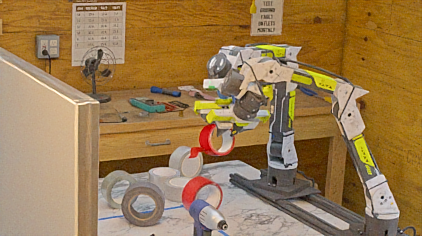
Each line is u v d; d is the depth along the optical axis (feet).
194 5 13.995
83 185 4.713
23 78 5.333
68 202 4.800
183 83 14.275
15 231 5.830
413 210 14.287
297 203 8.644
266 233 7.798
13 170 5.723
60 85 5.027
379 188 7.243
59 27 12.964
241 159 15.249
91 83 13.466
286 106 8.382
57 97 4.798
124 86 13.760
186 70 14.239
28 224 5.537
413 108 14.091
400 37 14.237
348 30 15.535
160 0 13.673
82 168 4.683
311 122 13.339
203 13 14.115
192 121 12.170
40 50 12.735
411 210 14.334
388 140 14.755
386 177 14.883
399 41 14.270
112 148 11.768
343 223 8.133
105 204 8.352
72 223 4.776
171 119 12.009
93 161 4.708
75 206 4.720
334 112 7.114
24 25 12.685
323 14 15.309
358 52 15.322
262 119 7.263
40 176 5.209
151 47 13.815
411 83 14.084
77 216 4.744
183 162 9.079
